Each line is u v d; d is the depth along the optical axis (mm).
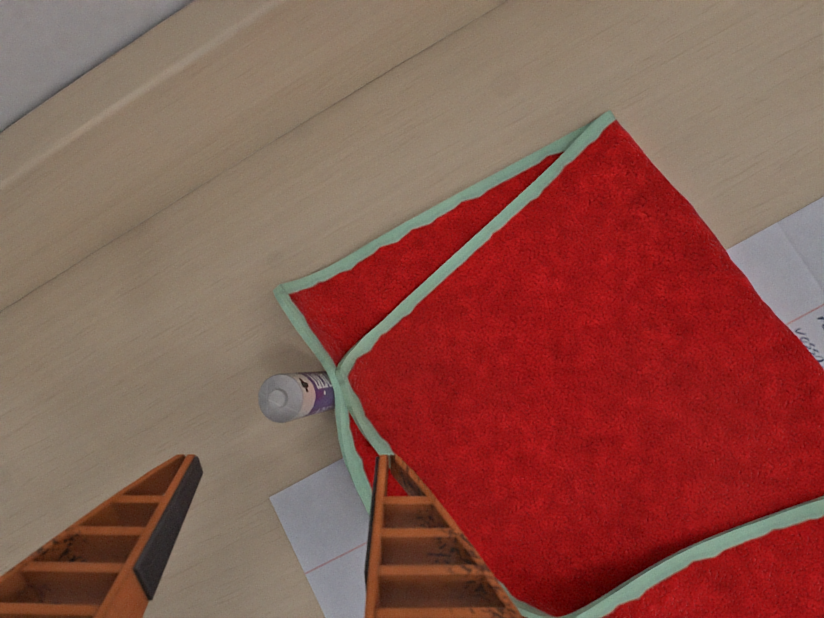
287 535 196
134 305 217
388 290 196
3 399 225
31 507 218
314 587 193
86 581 110
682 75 186
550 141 192
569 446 177
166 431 210
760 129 179
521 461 179
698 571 162
